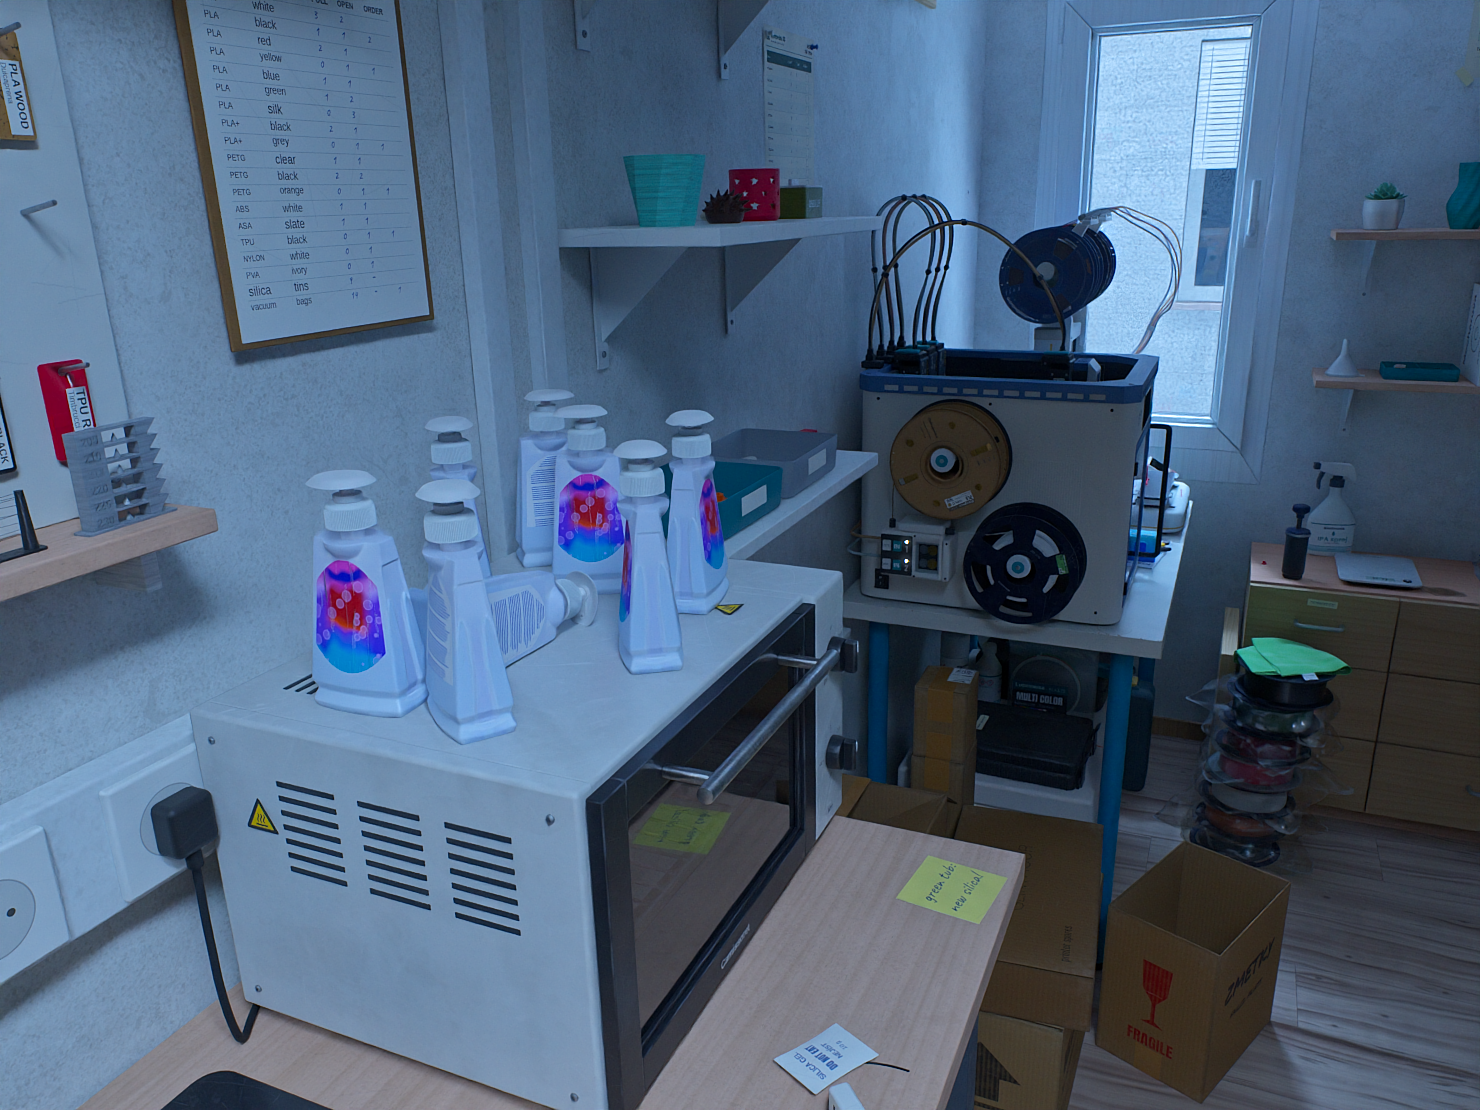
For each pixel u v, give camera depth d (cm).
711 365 156.9
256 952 81.3
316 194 86.2
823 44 182.9
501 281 107.3
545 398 100.7
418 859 71.2
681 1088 76.9
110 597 75.2
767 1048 80.4
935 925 93.5
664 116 137.2
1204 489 294.8
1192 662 309.4
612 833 65.6
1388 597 252.3
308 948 78.7
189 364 78.9
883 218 222.1
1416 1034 203.9
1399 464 274.6
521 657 83.3
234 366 82.5
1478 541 272.6
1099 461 190.3
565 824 65.2
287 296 84.6
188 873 83.5
